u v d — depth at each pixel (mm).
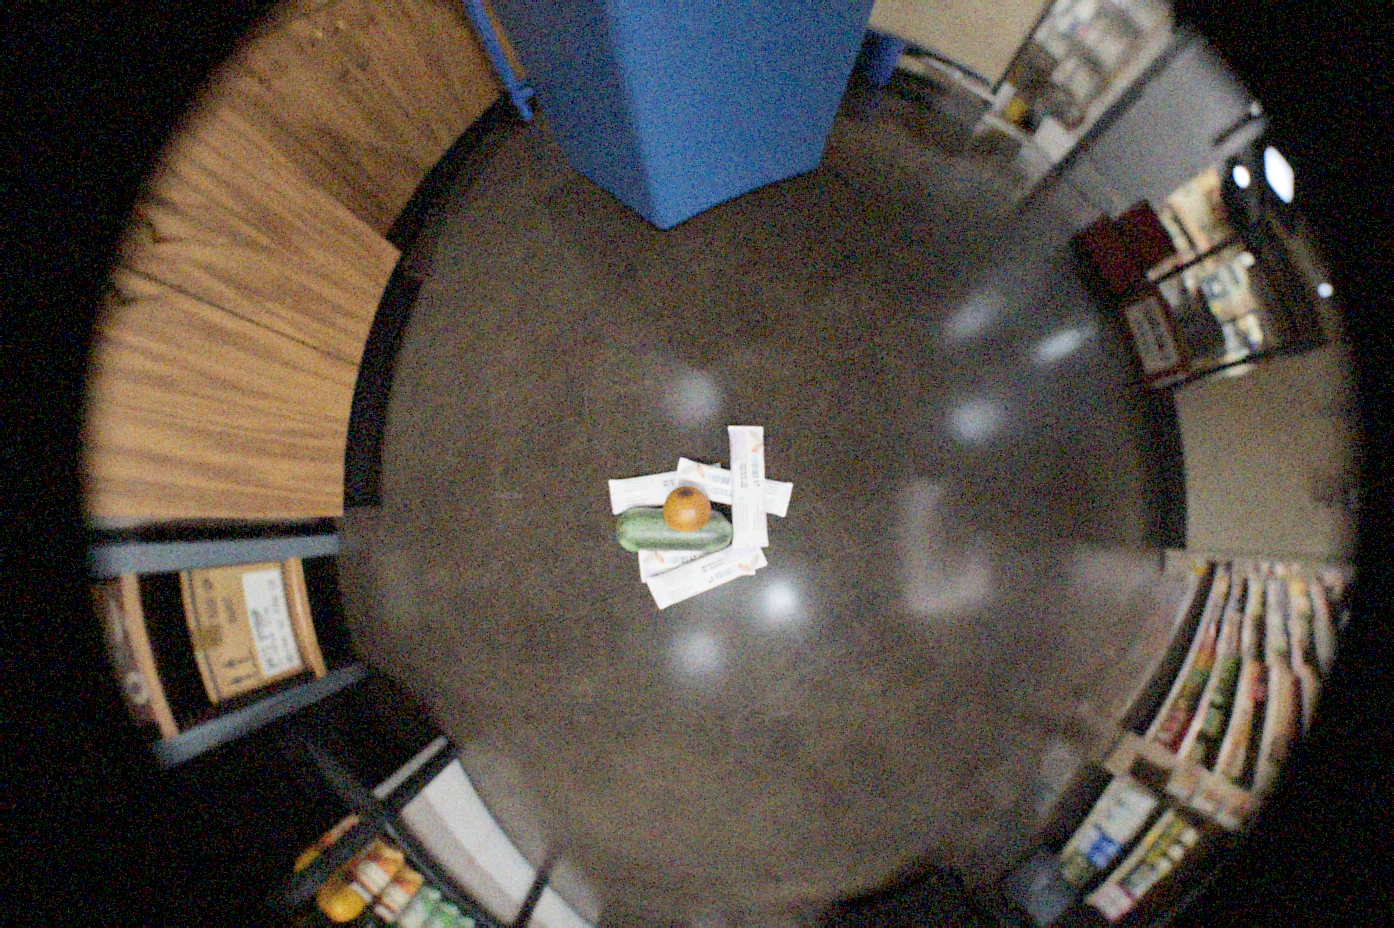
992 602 340
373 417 346
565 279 396
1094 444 377
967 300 404
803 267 400
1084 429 381
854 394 376
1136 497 362
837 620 341
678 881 247
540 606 338
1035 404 383
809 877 247
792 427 370
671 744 314
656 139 227
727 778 306
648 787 300
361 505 309
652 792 298
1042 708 300
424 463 359
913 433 371
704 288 393
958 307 401
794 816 290
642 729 317
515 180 444
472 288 399
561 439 365
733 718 322
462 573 339
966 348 390
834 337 386
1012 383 386
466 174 466
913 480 363
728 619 341
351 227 164
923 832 261
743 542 321
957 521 357
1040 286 426
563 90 183
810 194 426
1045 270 438
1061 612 332
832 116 290
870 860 251
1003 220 454
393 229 358
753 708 324
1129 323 414
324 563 320
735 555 323
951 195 452
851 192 431
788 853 269
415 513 348
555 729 311
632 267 398
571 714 317
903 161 463
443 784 208
